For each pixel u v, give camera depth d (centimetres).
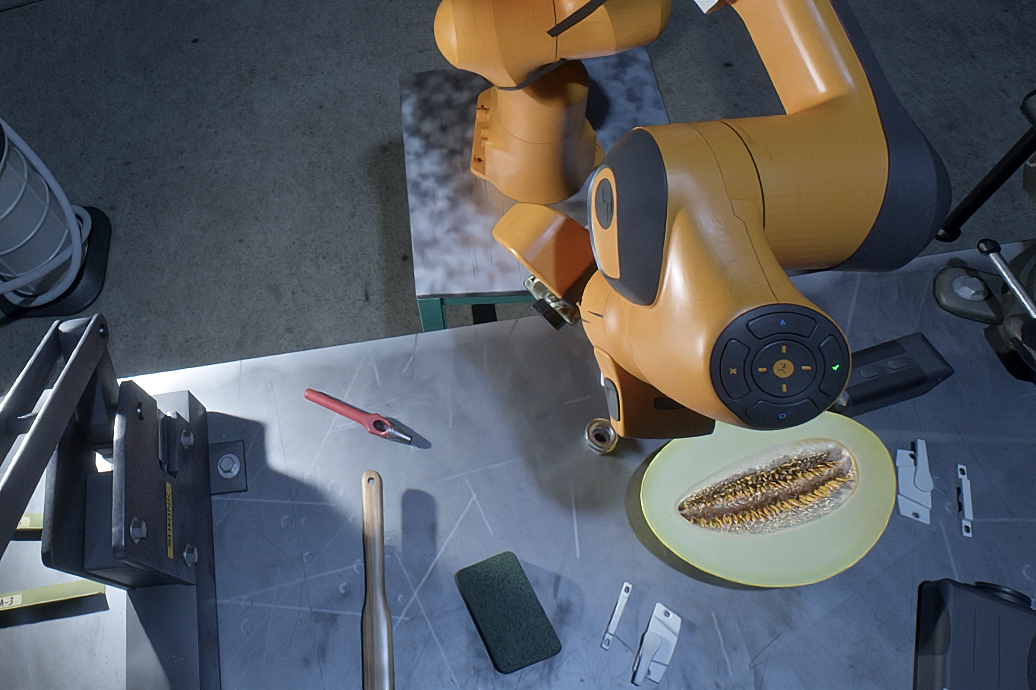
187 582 83.0
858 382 78.3
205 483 95.9
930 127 177.7
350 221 207.8
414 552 88.1
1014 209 163.7
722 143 46.8
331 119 227.8
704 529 75.9
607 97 122.7
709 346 42.7
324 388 101.2
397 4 244.6
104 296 217.4
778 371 41.9
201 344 200.9
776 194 45.1
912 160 44.3
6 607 97.6
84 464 80.5
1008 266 79.9
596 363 93.4
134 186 235.5
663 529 76.8
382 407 97.8
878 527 72.1
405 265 196.5
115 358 205.9
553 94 99.0
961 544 75.1
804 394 41.8
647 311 48.7
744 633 76.1
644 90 121.5
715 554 74.5
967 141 173.7
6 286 185.6
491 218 117.3
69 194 241.2
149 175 236.2
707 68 201.8
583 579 82.2
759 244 43.9
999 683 66.1
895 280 88.9
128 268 220.1
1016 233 161.2
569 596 81.8
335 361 102.7
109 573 76.9
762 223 44.9
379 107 225.2
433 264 116.0
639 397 55.9
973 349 83.2
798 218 45.0
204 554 89.8
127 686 81.4
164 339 204.8
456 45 93.4
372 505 88.4
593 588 81.6
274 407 101.8
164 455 87.8
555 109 100.0
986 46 184.0
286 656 86.2
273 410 101.6
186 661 81.1
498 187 119.2
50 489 73.7
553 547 84.5
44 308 218.5
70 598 94.6
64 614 95.4
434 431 94.5
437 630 83.5
